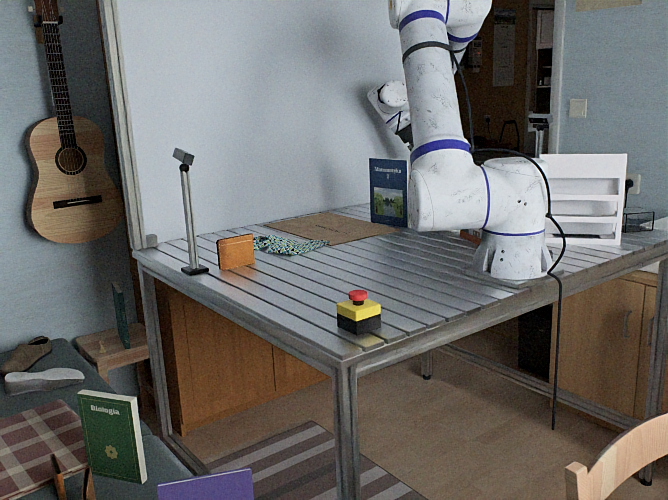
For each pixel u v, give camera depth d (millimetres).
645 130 2667
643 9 2580
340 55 2495
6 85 2393
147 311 2165
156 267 1979
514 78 5942
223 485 1284
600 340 2515
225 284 1718
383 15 2583
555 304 2652
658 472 2326
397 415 2789
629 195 2776
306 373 3000
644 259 1924
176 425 2717
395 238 2117
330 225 2321
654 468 2247
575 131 2924
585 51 2812
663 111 2593
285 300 1575
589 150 2886
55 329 2669
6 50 2372
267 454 2531
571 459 2424
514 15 5777
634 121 2697
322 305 1529
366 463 2445
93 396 1627
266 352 2841
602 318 2489
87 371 2318
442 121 1639
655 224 2350
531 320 3047
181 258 1989
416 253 1932
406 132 2489
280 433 2677
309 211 2546
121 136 2011
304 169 2494
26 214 2460
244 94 2281
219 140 2257
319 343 1313
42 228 2422
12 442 1844
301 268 1831
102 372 2510
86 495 1483
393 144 2744
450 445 2549
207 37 2160
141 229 2106
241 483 1293
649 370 2159
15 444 1833
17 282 2546
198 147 2214
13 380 2140
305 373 2996
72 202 2461
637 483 2270
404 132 2491
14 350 2373
